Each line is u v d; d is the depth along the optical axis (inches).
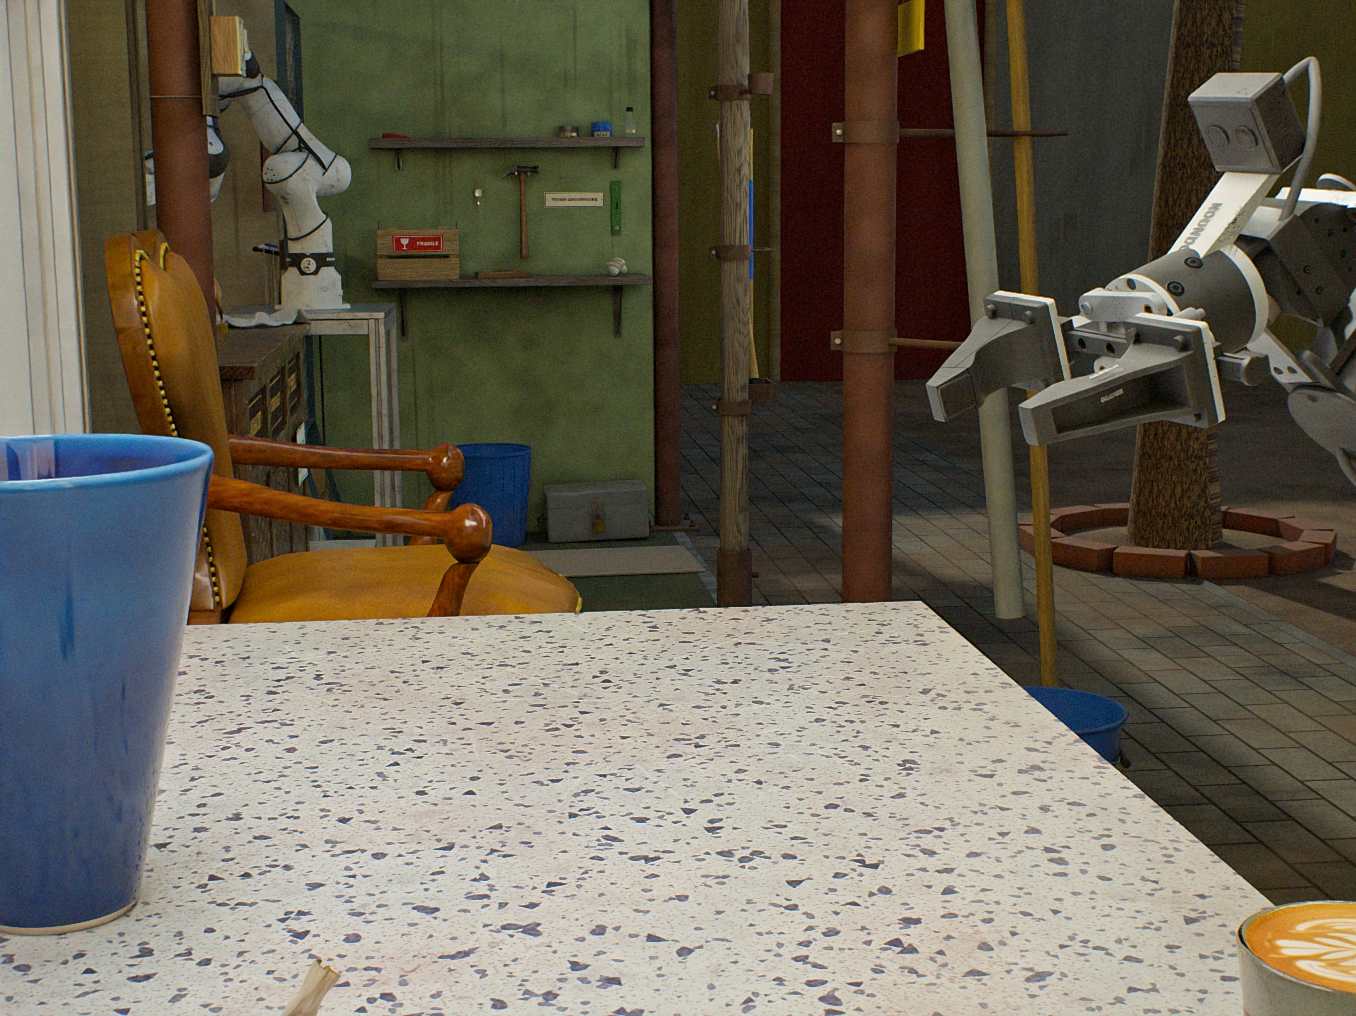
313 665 59.40
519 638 62.78
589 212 251.48
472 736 51.50
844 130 125.54
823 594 216.41
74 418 61.93
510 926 38.14
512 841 43.14
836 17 444.05
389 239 239.52
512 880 40.69
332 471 253.31
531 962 36.35
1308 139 34.80
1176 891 39.75
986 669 58.24
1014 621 202.15
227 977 35.77
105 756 37.02
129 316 87.61
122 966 36.32
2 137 58.66
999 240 458.34
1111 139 455.36
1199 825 137.06
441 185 248.77
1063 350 35.69
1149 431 238.23
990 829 43.69
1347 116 462.56
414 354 251.98
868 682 56.82
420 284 238.93
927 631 63.31
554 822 44.42
